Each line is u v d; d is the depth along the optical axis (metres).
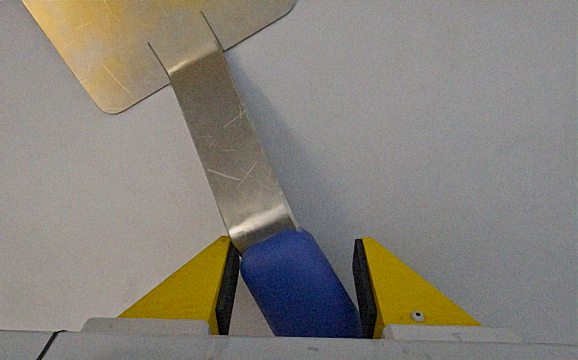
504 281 0.127
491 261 0.127
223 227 0.139
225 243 0.119
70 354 0.061
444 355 0.059
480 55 0.116
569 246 0.122
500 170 0.121
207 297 0.098
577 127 0.116
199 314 0.093
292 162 0.131
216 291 0.100
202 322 0.087
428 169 0.125
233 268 0.115
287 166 0.131
